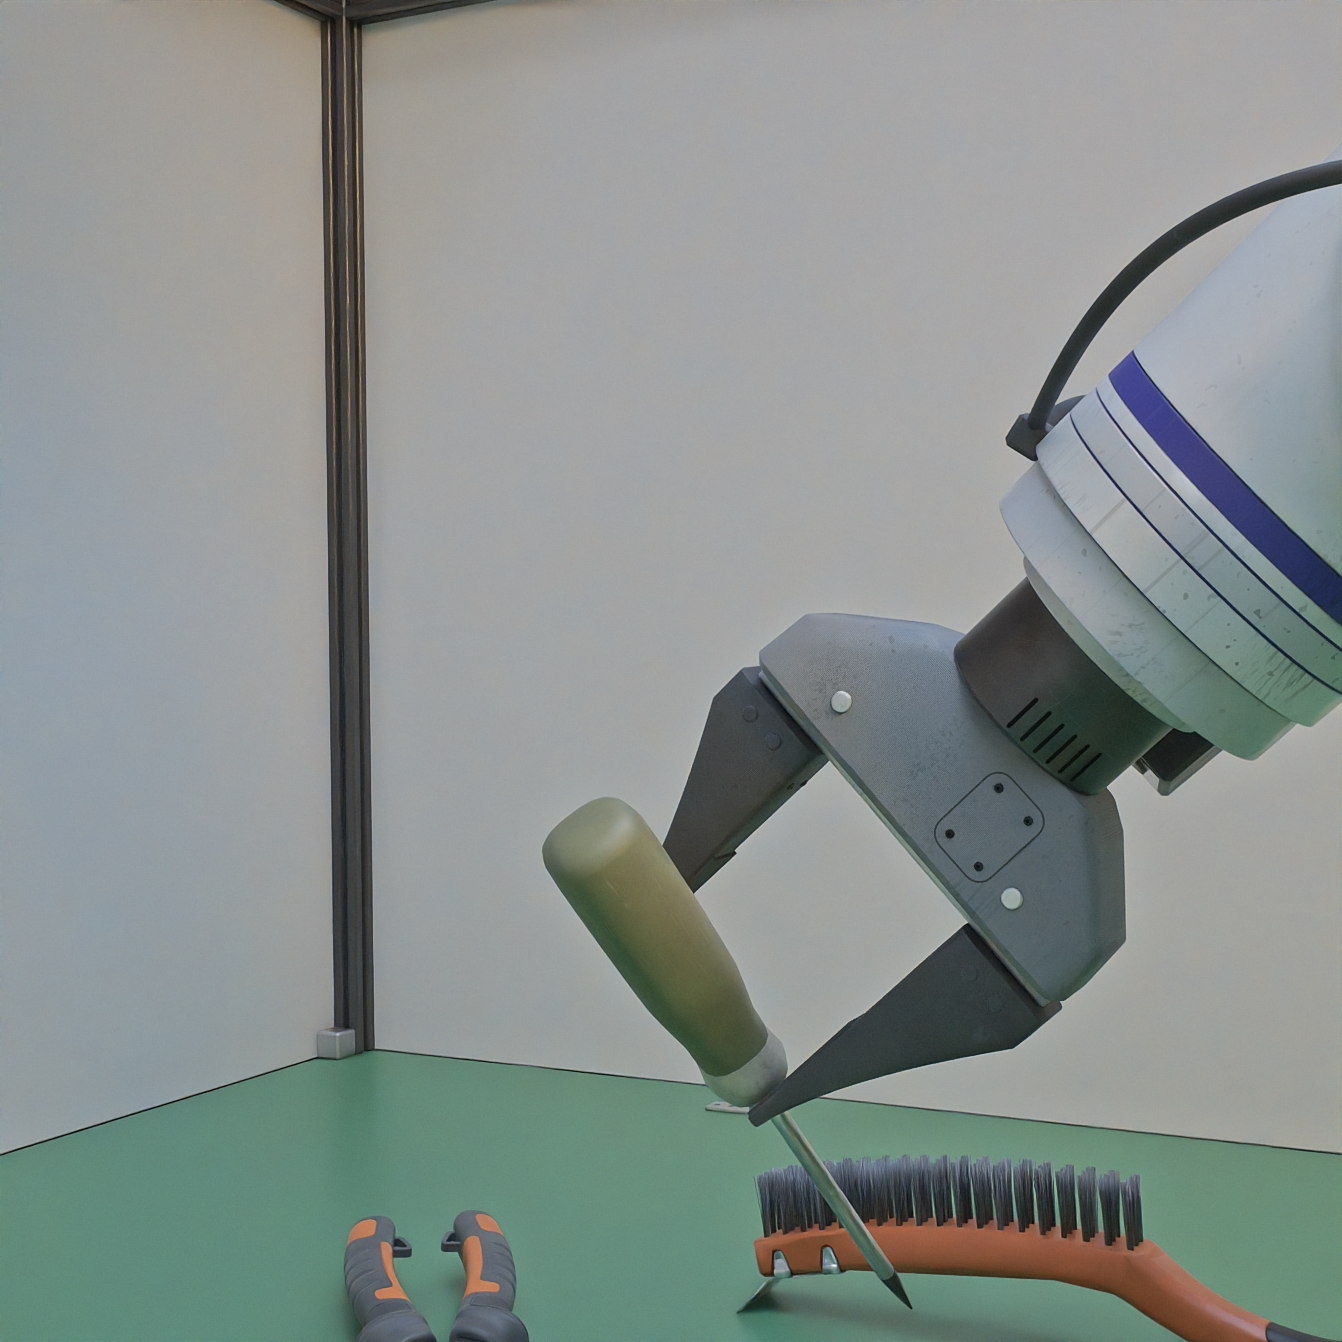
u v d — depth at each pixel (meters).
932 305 1.115
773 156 1.158
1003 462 1.099
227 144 1.202
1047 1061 1.100
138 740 1.138
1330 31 1.011
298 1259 0.864
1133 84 1.058
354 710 1.290
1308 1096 1.035
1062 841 0.499
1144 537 0.454
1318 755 1.026
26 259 1.057
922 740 0.513
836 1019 1.158
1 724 1.045
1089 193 1.072
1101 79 1.066
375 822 1.308
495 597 1.258
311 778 1.282
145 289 1.139
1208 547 0.448
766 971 1.178
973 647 0.506
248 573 1.224
